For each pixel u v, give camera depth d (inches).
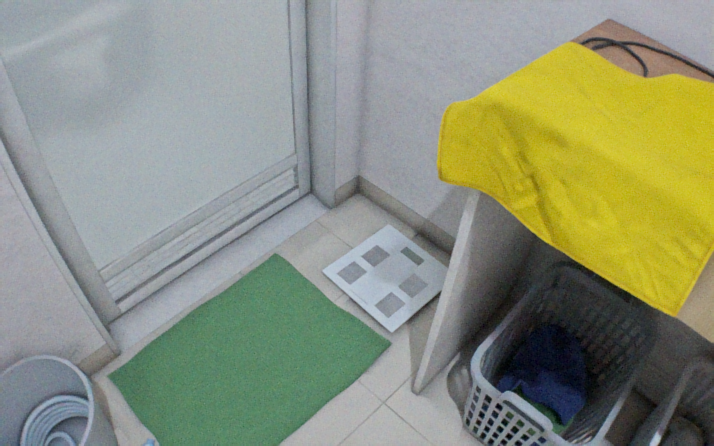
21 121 31.12
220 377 46.87
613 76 24.07
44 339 38.96
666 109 20.28
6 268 32.60
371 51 50.57
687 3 26.20
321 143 57.20
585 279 43.35
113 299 48.77
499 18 37.89
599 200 19.86
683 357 40.29
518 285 52.77
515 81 22.50
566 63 24.11
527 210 23.02
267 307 52.84
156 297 52.70
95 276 44.69
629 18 29.96
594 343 45.77
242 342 49.74
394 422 44.82
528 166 22.34
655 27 28.87
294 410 44.77
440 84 46.49
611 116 20.66
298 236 60.39
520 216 23.46
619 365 42.95
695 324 19.63
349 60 50.15
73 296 39.42
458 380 48.00
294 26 46.55
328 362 48.65
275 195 60.54
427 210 58.08
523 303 40.78
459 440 43.65
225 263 56.69
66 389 39.79
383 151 58.11
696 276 17.72
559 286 48.33
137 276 49.75
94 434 34.33
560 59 24.35
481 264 36.17
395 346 50.52
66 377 38.40
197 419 43.66
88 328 42.69
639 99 21.77
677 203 17.66
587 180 19.99
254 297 53.62
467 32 40.95
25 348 37.62
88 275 43.93
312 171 61.91
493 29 38.92
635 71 25.07
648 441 35.07
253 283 54.69
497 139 23.06
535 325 49.53
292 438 43.32
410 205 59.88
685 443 34.90
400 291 54.29
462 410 45.77
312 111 55.07
